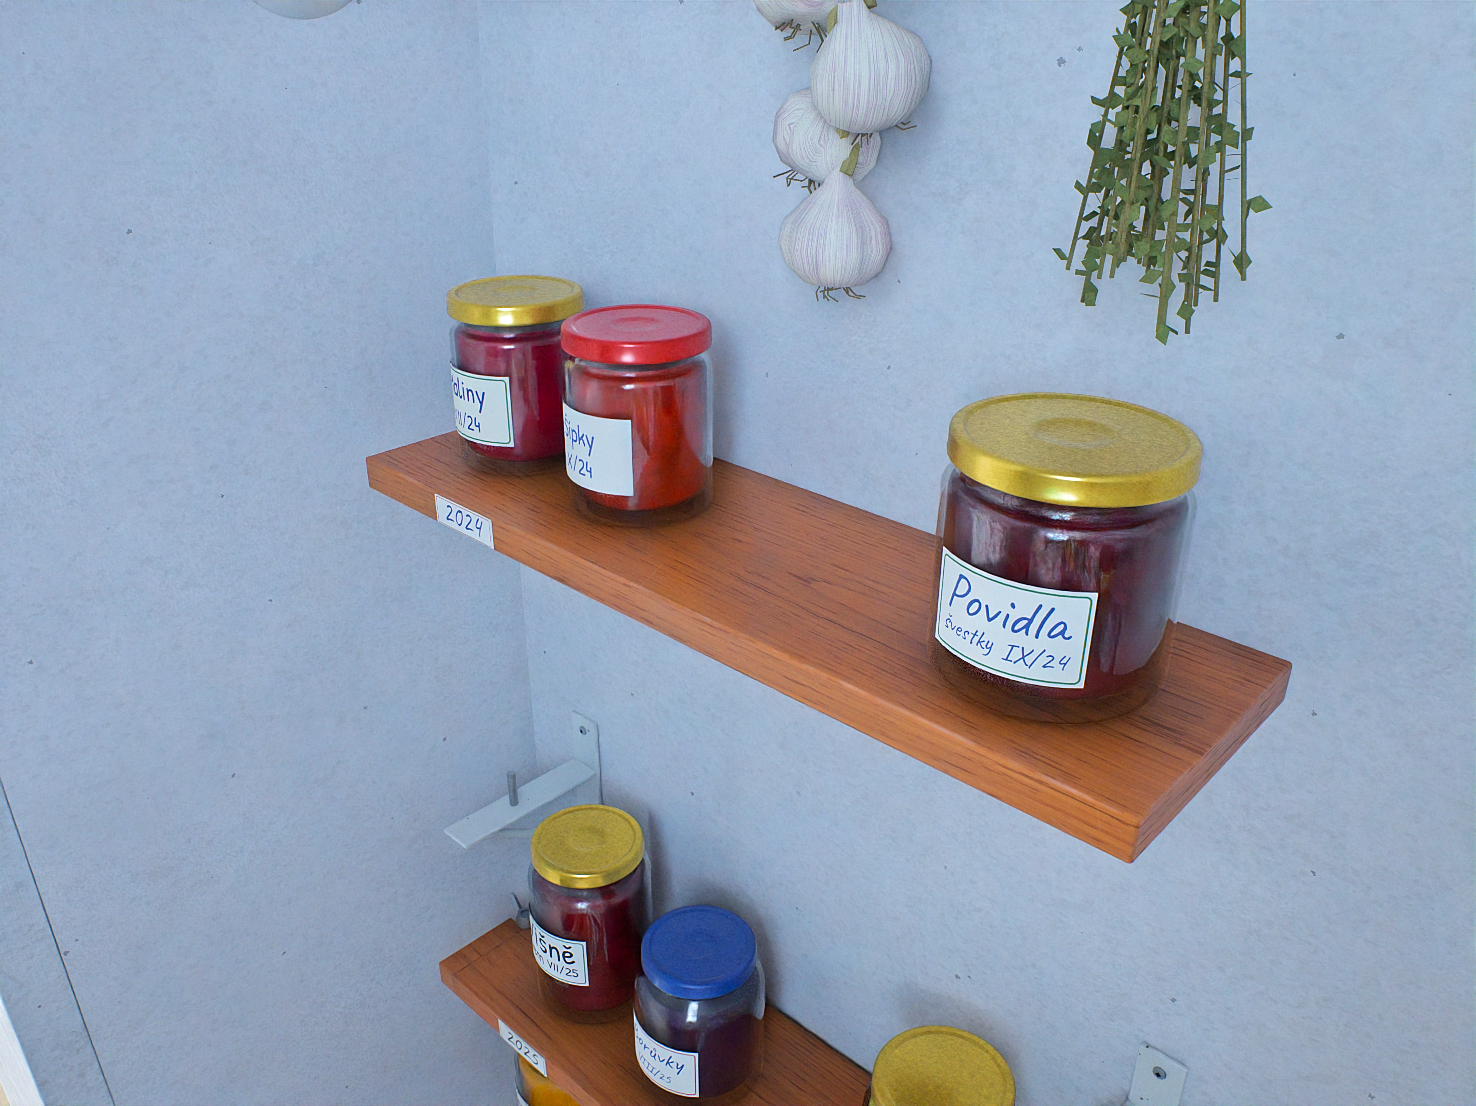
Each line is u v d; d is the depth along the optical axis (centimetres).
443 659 77.8
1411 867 44.0
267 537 65.7
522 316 56.8
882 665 44.3
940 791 59.9
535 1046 72.5
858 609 48.2
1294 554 43.4
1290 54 38.1
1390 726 42.9
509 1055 95.2
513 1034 73.8
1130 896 53.7
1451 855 42.7
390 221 65.4
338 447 67.3
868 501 57.0
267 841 71.7
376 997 82.4
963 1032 58.7
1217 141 38.0
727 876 75.1
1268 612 44.9
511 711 83.8
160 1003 69.4
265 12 56.8
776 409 59.3
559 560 53.3
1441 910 43.6
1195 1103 54.8
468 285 60.7
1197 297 40.0
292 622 68.5
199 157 56.7
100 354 56.1
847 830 65.7
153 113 54.5
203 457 61.5
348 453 67.9
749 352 59.3
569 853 70.9
